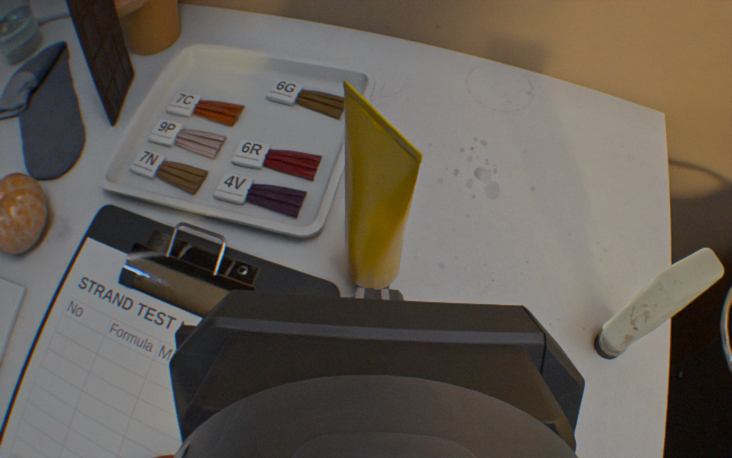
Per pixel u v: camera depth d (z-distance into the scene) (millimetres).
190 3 500
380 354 127
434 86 493
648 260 442
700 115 530
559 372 147
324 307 146
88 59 333
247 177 398
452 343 139
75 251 345
